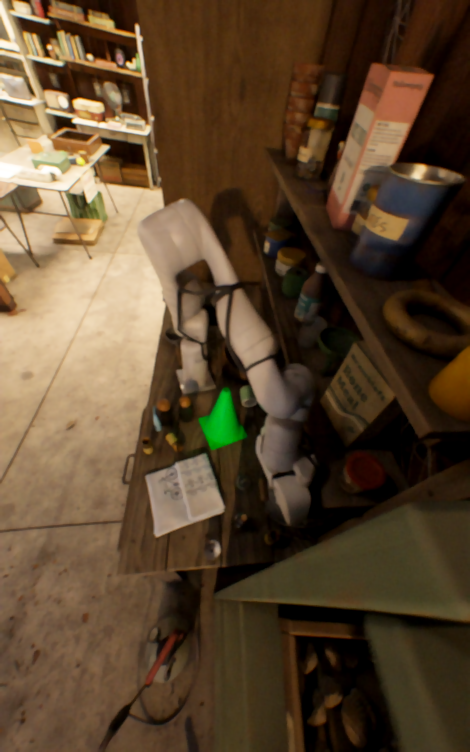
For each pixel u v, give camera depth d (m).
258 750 0.287
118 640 1.205
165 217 0.399
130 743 1.059
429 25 0.575
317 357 0.756
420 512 0.057
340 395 0.570
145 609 1.272
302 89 0.877
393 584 0.062
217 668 1.093
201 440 0.924
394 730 0.301
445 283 0.572
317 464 0.507
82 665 1.158
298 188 0.763
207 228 0.414
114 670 1.155
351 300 0.413
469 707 0.062
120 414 1.912
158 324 2.577
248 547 0.733
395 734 0.294
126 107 4.663
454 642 0.068
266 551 0.731
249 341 0.416
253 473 0.867
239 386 1.093
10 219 3.607
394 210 0.390
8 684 1.121
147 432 0.922
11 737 1.053
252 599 0.246
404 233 0.402
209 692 1.142
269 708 0.303
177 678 1.156
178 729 1.085
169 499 0.783
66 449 1.712
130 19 4.075
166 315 1.338
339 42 0.972
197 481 0.820
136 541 0.717
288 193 0.743
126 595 1.296
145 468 0.842
